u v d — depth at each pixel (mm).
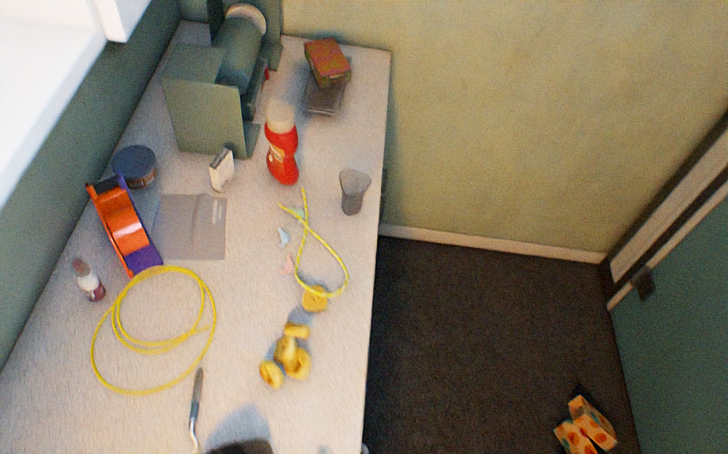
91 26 431
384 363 1802
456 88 1532
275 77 1304
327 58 1268
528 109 1574
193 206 1040
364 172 1154
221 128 1061
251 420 816
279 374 826
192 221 1017
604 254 2124
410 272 2035
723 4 1272
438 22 1369
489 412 1746
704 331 1492
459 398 1762
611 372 1890
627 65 1428
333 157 1169
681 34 1343
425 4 1331
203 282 946
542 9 1318
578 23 1341
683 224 1640
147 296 916
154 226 1002
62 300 891
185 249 981
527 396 1796
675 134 1608
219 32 1158
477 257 2118
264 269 978
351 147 1194
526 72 1471
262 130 1190
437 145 1719
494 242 2109
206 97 999
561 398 1807
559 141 1666
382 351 1827
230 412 819
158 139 1135
